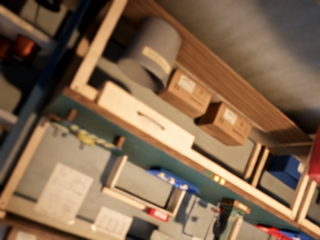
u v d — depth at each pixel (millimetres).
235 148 2737
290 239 2729
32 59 1545
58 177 1971
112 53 2090
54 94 1869
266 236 3042
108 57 2078
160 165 1923
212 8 1671
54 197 1968
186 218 2521
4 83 1775
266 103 2112
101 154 2107
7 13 1398
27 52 1513
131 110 1486
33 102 1482
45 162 1925
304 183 2266
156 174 2149
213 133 2442
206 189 2100
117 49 2106
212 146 2601
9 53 1492
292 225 2179
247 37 1781
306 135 2348
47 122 1861
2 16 1404
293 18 1537
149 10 1663
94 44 1395
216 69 1951
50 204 1959
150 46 1660
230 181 1894
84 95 1394
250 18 1639
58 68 1920
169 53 1728
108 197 2158
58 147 1958
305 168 2289
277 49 1783
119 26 1901
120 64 1743
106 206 2156
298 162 2829
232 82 2023
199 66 1990
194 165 1681
